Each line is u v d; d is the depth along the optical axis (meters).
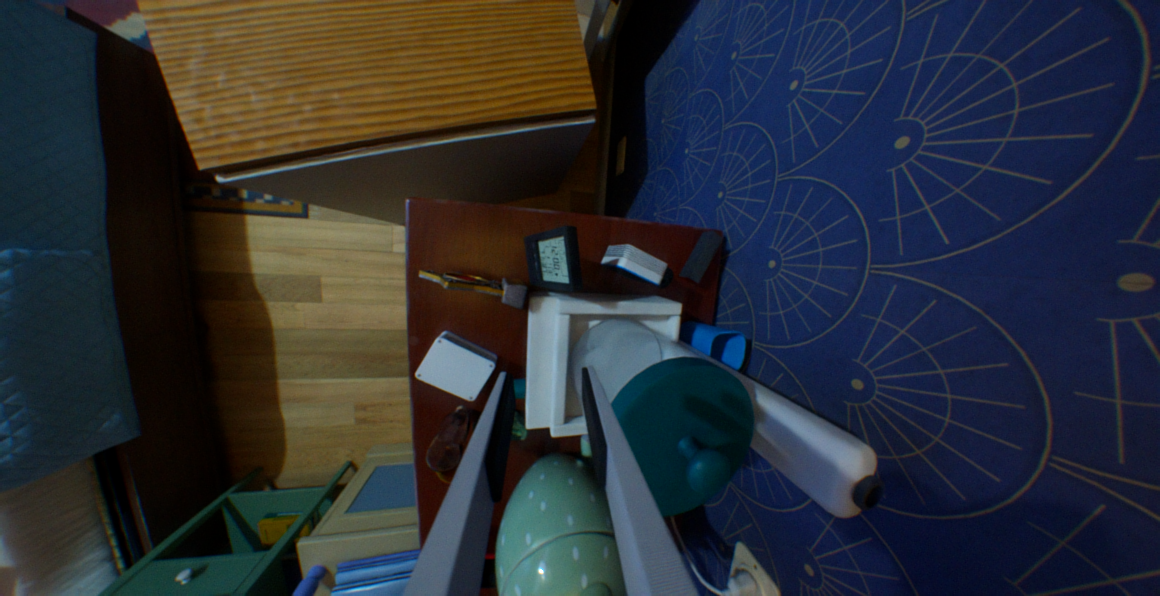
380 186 0.666
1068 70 0.157
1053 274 0.165
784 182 0.373
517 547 0.272
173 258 0.893
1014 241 0.182
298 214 1.063
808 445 0.193
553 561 0.252
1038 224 0.171
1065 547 0.151
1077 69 0.153
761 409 0.236
